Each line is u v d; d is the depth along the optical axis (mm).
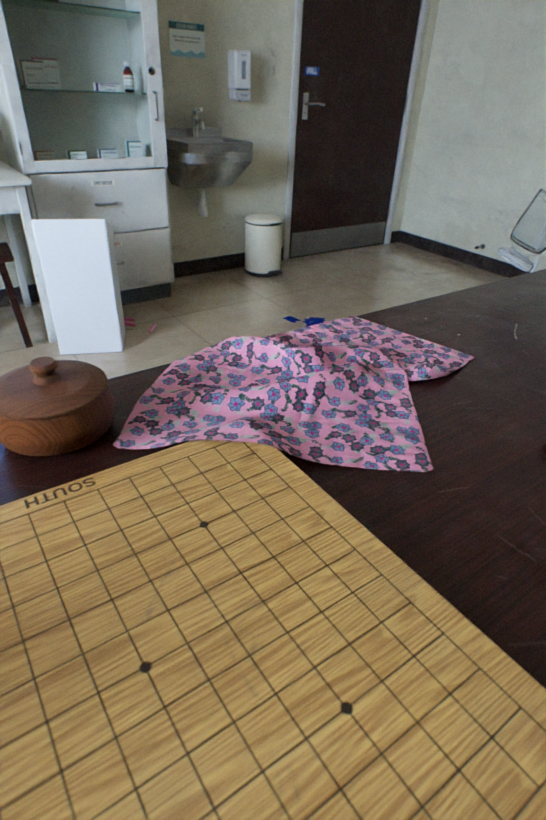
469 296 1027
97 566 397
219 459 518
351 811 267
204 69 2778
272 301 2993
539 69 3048
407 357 771
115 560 403
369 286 3299
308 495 478
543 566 438
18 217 2607
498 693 324
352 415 627
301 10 2915
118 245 2622
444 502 503
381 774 283
